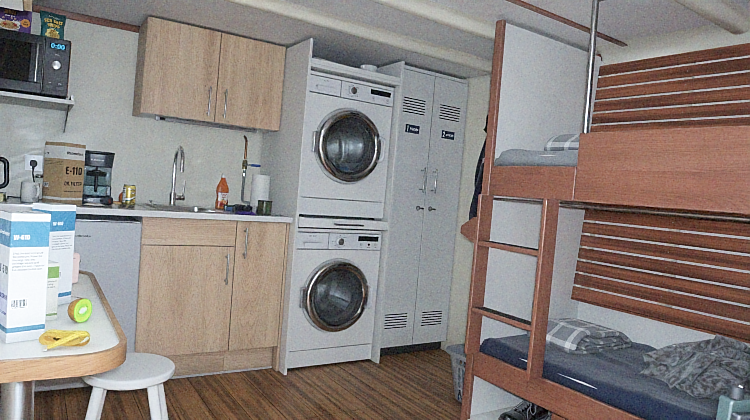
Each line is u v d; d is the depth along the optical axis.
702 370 1.822
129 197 2.782
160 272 2.697
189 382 2.800
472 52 3.068
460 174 3.752
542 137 2.631
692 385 1.809
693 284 2.321
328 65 3.057
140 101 2.844
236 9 2.633
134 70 3.068
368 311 3.390
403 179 3.486
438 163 3.637
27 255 1.030
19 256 1.018
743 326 2.128
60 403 2.389
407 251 3.547
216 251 2.848
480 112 3.624
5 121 2.738
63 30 2.667
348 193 3.245
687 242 2.371
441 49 3.037
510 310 2.595
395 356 3.571
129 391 2.606
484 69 3.254
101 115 2.991
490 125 2.426
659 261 2.466
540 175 2.177
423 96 3.526
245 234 2.929
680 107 2.428
